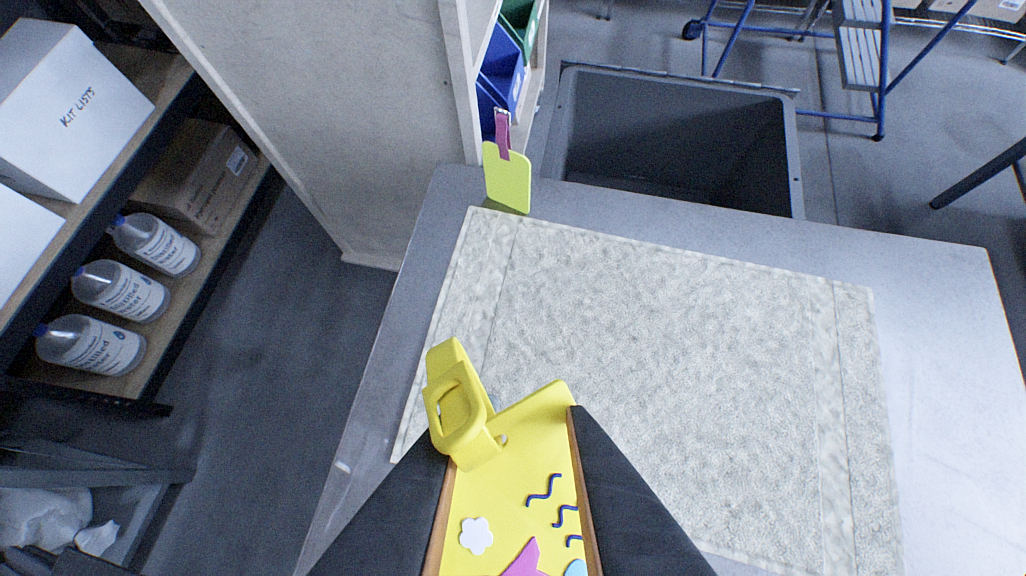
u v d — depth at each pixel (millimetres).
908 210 1821
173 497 1409
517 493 136
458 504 133
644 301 538
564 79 955
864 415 475
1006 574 412
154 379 1440
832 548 423
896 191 1863
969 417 476
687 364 503
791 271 551
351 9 680
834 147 1974
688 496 444
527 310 536
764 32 2319
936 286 543
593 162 1201
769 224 587
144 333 1496
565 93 937
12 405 1547
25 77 1021
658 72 946
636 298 540
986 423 473
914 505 441
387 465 466
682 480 451
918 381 494
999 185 1864
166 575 1318
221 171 1637
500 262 566
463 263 566
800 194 812
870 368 497
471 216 597
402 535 89
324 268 1760
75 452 1362
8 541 1079
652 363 504
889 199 1847
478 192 619
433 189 623
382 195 1177
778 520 433
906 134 1996
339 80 824
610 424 476
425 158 986
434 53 720
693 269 556
